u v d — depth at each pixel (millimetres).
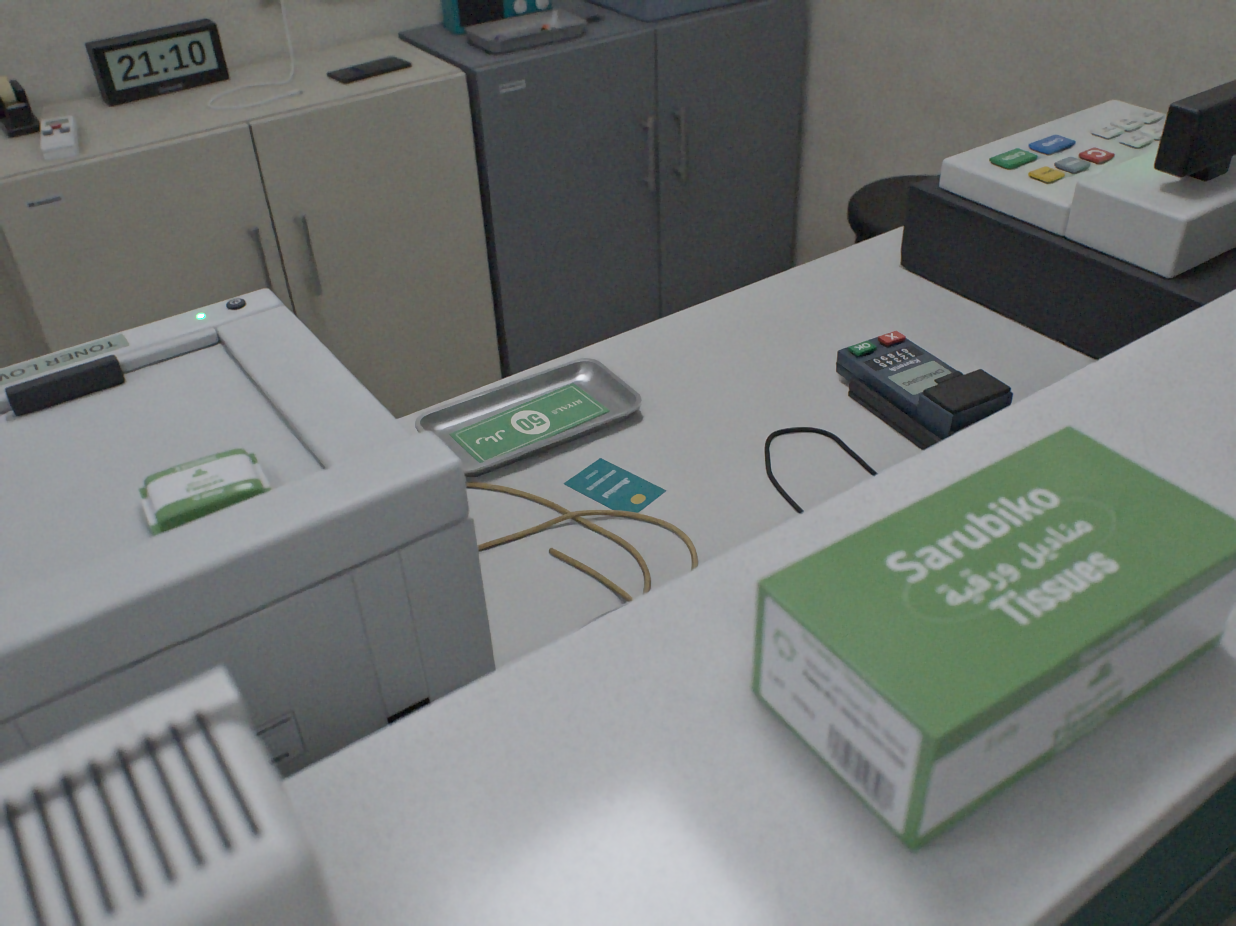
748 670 598
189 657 637
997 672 485
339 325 2304
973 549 551
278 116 2029
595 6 2565
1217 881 1353
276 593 651
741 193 2791
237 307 906
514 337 2589
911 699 475
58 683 595
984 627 508
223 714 370
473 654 777
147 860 321
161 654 626
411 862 510
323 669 702
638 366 1235
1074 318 1212
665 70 2475
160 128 1991
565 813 528
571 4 2588
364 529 667
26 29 2049
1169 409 783
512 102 2289
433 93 2178
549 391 1193
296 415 776
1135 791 527
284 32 2319
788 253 3000
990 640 501
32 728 599
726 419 1145
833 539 682
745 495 1042
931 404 1069
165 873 316
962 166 1284
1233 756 545
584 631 626
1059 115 2208
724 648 612
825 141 2785
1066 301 1213
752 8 2533
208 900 312
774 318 1312
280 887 321
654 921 482
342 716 732
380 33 2438
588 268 2619
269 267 2153
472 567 736
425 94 2169
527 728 571
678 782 541
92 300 1987
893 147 2604
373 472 678
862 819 520
